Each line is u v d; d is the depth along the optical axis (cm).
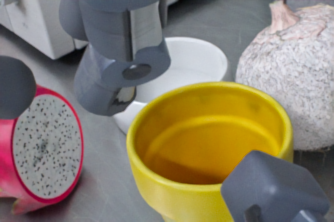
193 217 28.4
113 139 46.4
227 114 35.6
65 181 40.7
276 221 13.4
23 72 13.8
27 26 58.0
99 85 11.9
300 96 35.8
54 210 40.2
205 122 35.9
